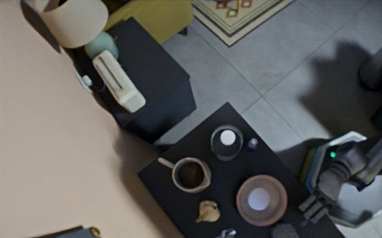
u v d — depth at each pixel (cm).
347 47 160.3
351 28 164.3
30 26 68.9
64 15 66.0
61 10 64.0
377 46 157.6
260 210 60.1
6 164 21.3
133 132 109.1
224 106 69.7
